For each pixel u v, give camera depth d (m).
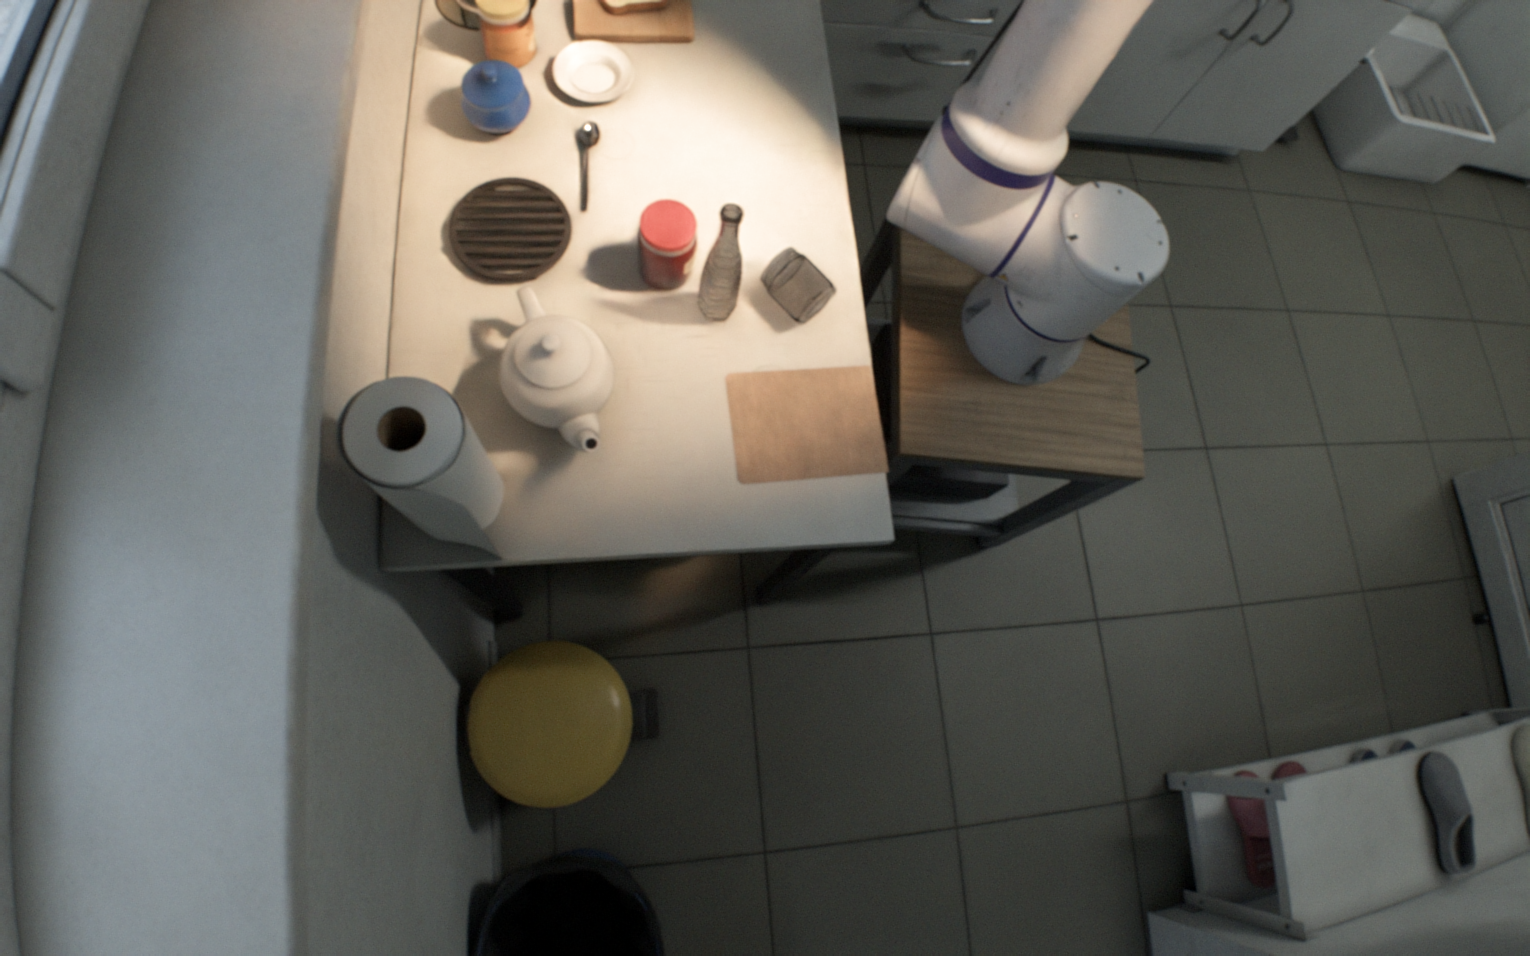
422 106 1.008
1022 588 1.753
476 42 1.049
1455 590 1.948
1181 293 2.055
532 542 0.876
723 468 0.934
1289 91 1.879
